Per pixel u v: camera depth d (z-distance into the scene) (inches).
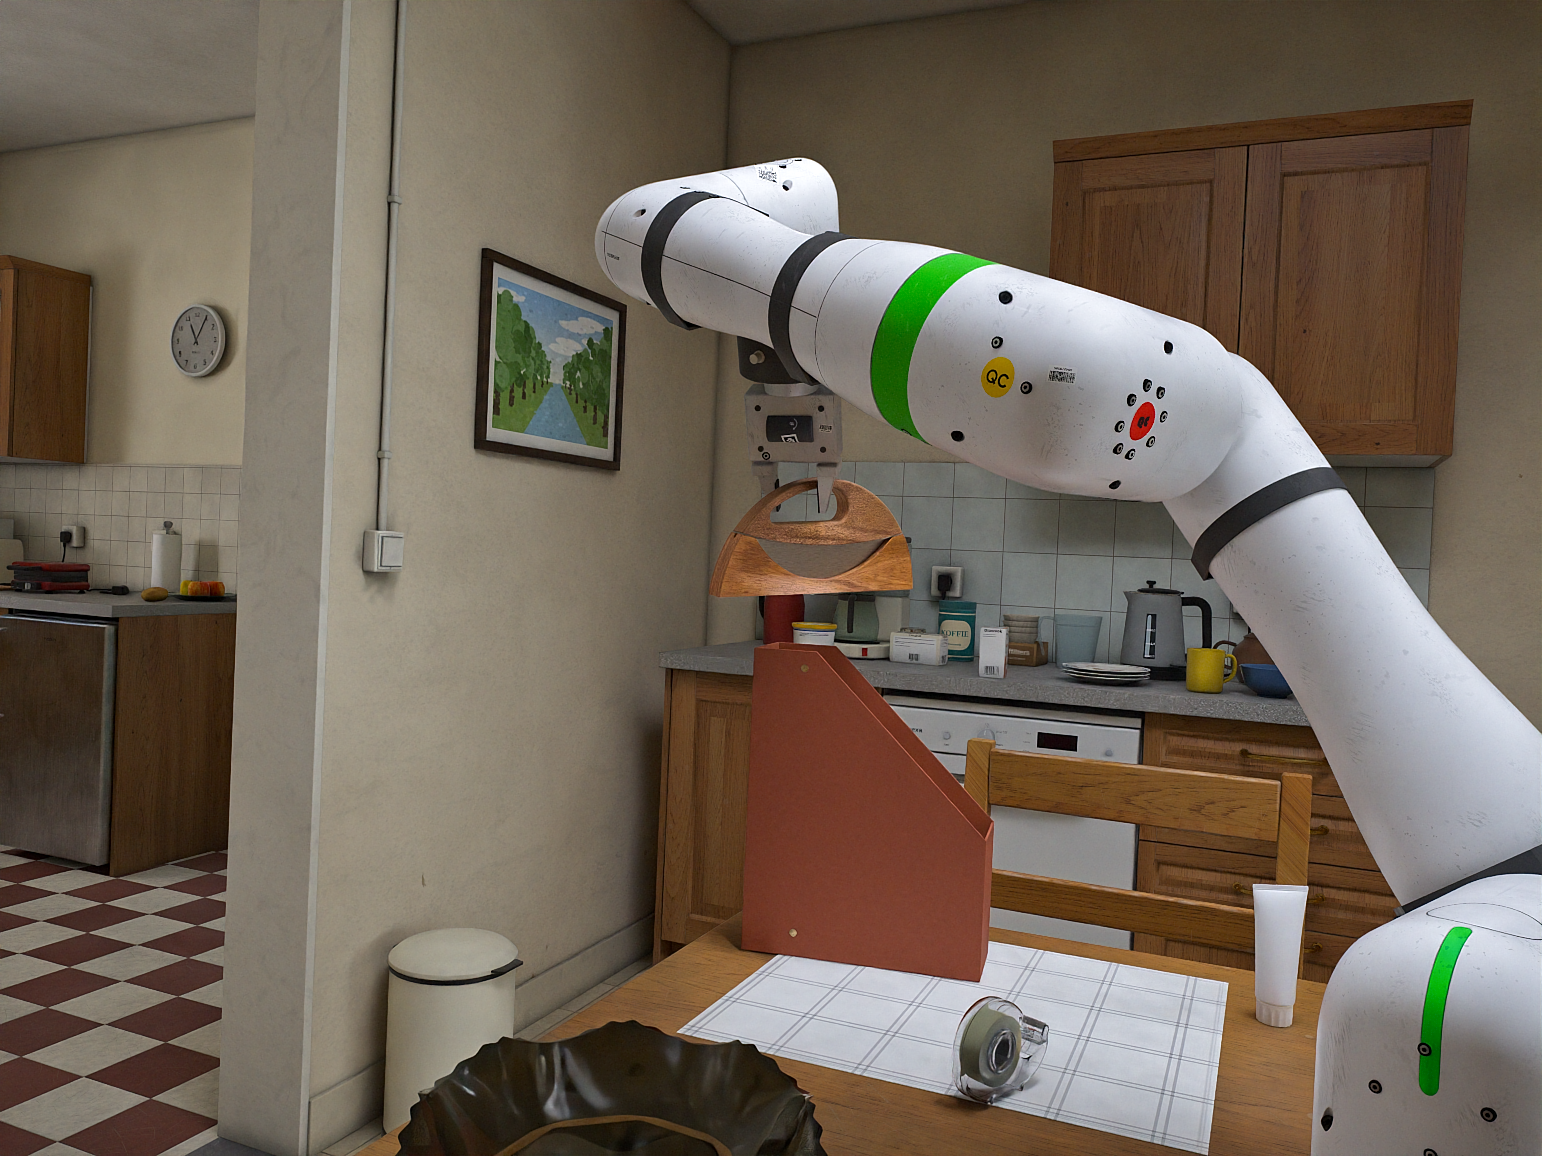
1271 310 107.63
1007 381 26.58
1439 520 113.54
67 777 156.06
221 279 178.70
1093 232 114.21
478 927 105.65
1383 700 27.80
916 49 134.80
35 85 167.48
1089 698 102.92
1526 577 110.65
